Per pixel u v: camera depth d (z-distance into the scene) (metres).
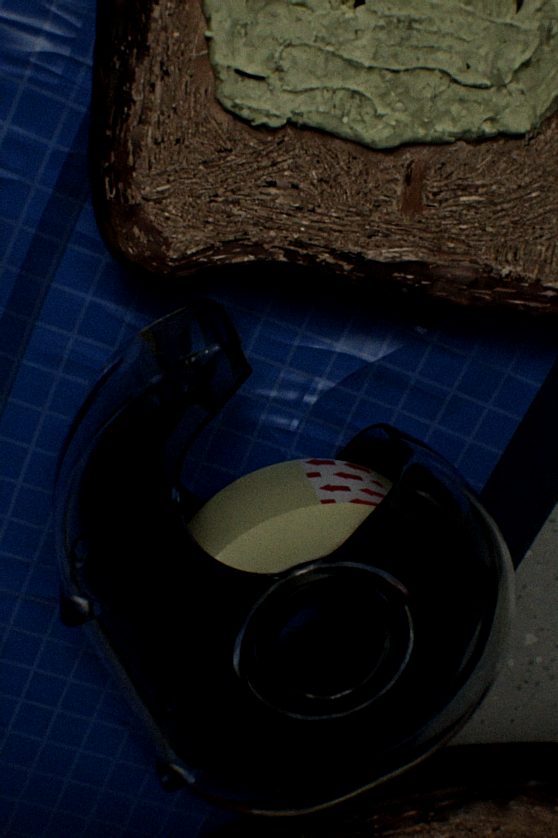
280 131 0.176
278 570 0.194
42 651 0.223
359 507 0.192
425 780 0.231
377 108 0.175
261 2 0.167
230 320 0.186
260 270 0.202
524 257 0.191
